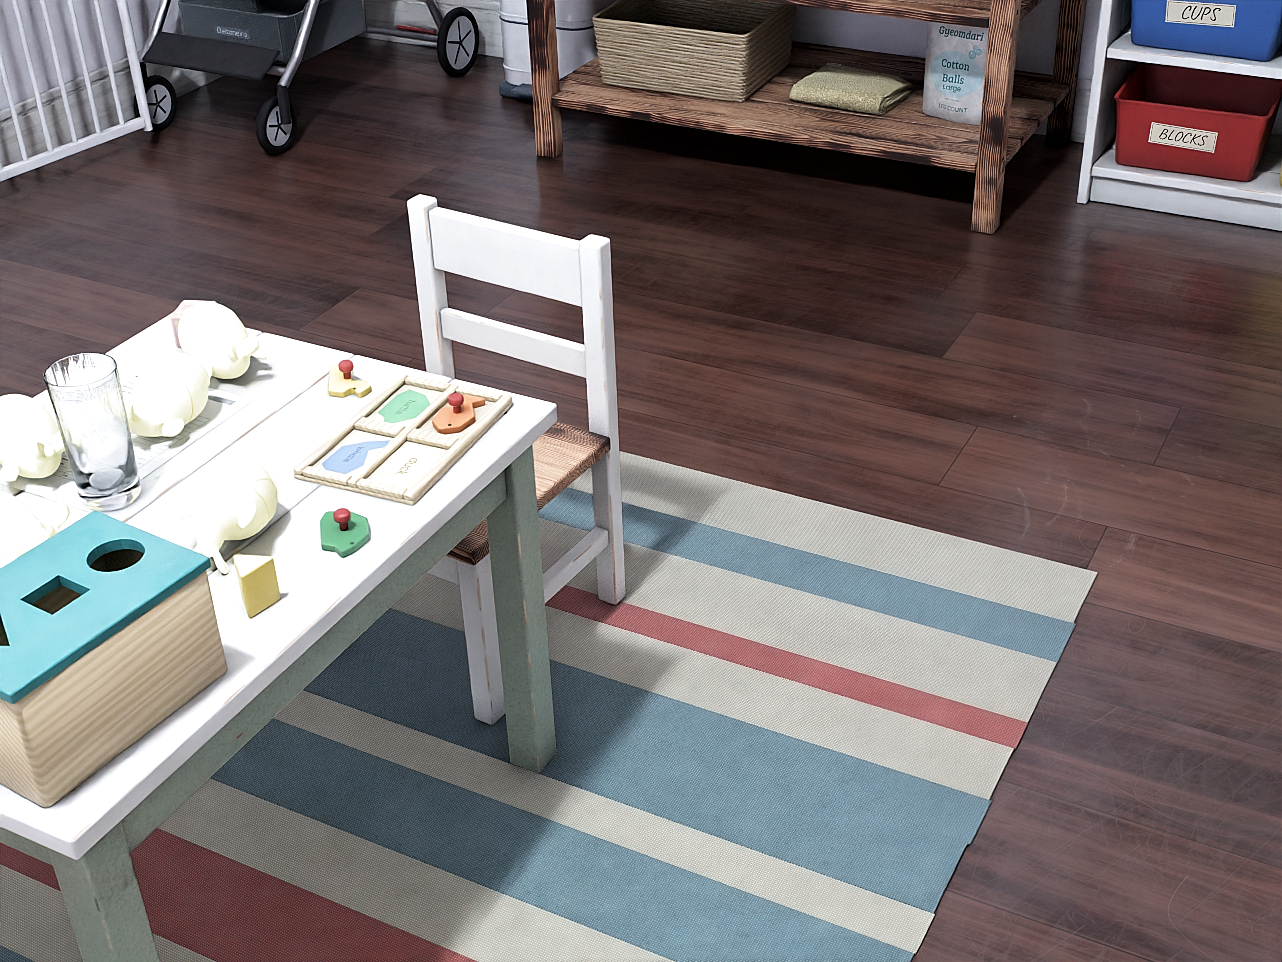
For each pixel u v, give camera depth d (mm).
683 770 1914
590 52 3763
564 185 3438
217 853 1824
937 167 3461
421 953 1694
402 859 1807
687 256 3122
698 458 2504
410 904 1751
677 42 3406
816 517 2353
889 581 2217
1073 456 2477
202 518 1435
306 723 2005
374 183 3478
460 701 2031
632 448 2534
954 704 1999
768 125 3311
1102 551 2267
